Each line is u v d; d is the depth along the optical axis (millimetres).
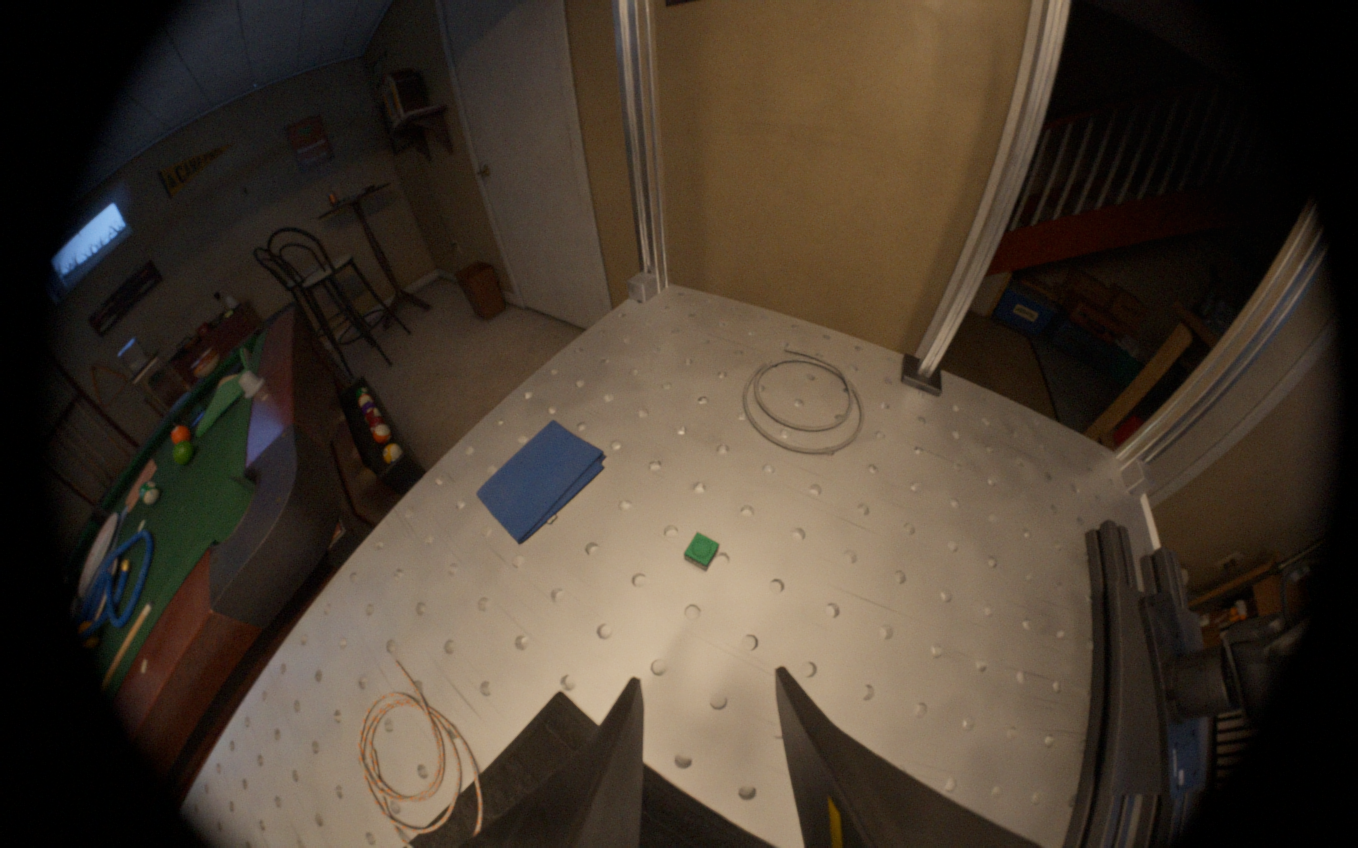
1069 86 900
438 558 250
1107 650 124
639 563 258
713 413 370
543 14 621
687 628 222
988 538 244
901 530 264
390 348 1823
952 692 161
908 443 330
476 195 1486
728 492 303
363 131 1406
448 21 716
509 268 1773
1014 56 262
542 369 432
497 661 195
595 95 795
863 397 380
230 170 683
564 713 171
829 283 865
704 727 170
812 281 892
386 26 800
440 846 79
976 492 280
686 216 971
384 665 173
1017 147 170
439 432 1294
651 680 194
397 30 808
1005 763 107
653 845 107
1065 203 1454
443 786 116
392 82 898
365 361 1745
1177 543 417
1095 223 1019
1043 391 1368
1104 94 739
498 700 174
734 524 281
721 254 1002
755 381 396
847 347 448
